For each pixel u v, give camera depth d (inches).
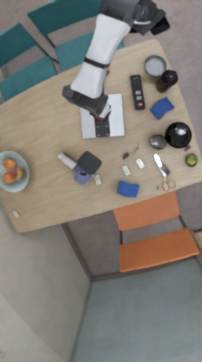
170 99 32.08
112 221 70.61
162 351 34.33
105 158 36.31
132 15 11.60
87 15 33.07
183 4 48.47
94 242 73.84
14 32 30.77
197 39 51.39
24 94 35.71
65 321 46.96
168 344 35.84
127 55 31.33
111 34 12.58
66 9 30.04
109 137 35.31
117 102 33.04
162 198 48.10
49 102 35.40
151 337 40.22
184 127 29.60
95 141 35.86
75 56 43.19
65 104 35.07
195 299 47.05
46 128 36.65
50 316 42.27
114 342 42.44
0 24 59.11
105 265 75.78
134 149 35.13
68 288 56.84
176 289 54.54
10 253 39.70
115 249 73.25
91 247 74.60
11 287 35.29
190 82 55.63
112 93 33.40
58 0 27.15
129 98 33.17
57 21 32.86
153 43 30.04
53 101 35.25
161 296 54.29
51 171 38.49
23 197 40.89
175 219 66.90
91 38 41.51
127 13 11.32
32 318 36.17
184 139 29.85
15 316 32.04
